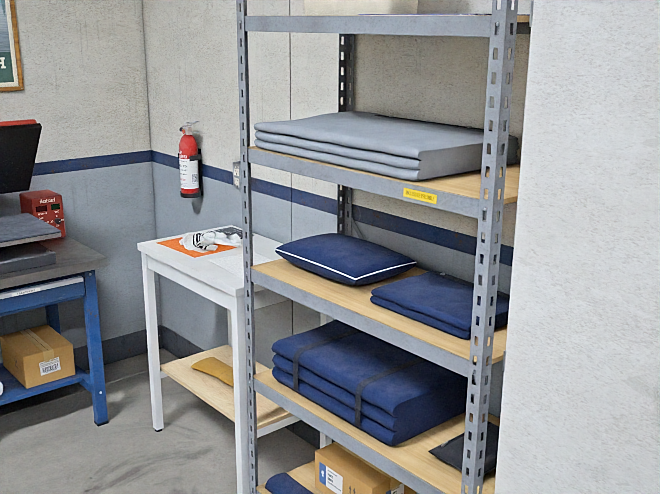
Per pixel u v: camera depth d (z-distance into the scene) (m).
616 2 1.386
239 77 2.347
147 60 3.728
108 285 3.880
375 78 2.543
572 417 1.625
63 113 3.534
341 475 2.635
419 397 2.210
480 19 1.627
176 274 2.926
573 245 1.547
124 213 3.848
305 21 2.068
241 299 2.618
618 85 1.412
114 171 3.763
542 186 1.579
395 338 2.021
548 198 1.573
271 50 2.952
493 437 2.162
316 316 3.042
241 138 2.400
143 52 3.723
